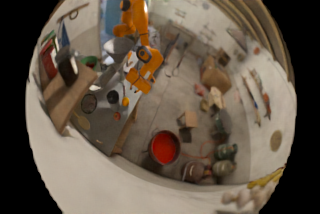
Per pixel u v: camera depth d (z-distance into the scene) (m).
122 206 0.090
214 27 2.386
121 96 0.715
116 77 0.783
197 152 1.564
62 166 0.052
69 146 0.139
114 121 0.604
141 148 1.294
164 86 2.054
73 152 0.137
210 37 2.668
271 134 0.502
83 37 0.936
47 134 0.053
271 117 0.595
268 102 0.738
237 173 0.966
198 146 1.634
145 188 0.273
